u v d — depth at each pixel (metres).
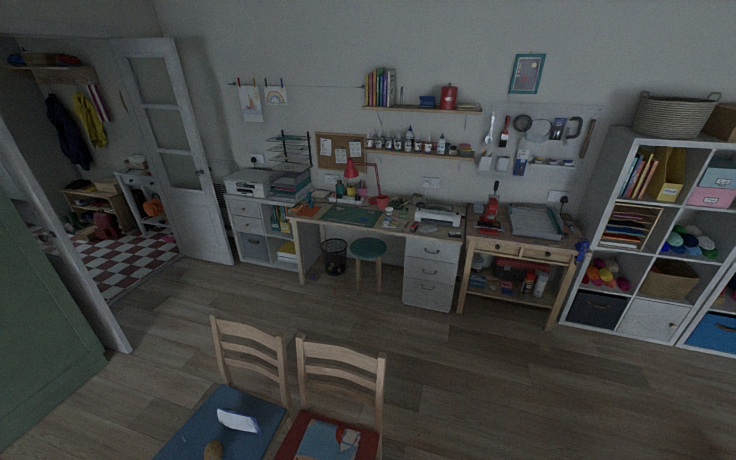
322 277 2.971
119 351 2.231
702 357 2.166
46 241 1.684
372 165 2.522
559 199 2.362
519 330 2.386
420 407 1.865
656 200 1.879
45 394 1.759
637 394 1.931
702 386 1.976
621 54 1.884
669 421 1.788
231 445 1.278
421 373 2.065
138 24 2.499
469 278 2.555
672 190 1.836
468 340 2.304
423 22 2.103
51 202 3.689
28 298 1.633
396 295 2.742
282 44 2.445
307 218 2.445
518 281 2.519
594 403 1.882
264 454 1.261
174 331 2.391
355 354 1.222
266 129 2.847
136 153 3.478
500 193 2.497
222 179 3.288
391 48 2.234
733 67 1.769
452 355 2.189
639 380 2.015
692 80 1.846
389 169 2.679
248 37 2.497
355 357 1.231
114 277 2.982
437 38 2.122
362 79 2.393
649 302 2.148
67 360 1.848
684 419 1.798
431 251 2.260
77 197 3.859
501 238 2.088
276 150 2.922
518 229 2.094
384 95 2.221
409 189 2.713
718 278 1.944
